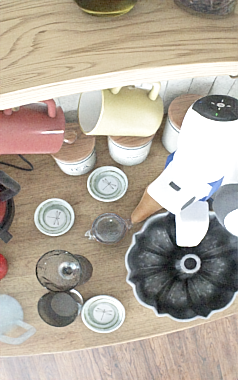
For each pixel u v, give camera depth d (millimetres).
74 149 614
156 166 722
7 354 557
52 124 359
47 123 355
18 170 710
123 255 648
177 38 262
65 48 254
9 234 615
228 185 332
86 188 698
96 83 254
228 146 357
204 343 1372
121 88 350
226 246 625
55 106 342
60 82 241
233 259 604
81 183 702
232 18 281
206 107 343
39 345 570
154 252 645
